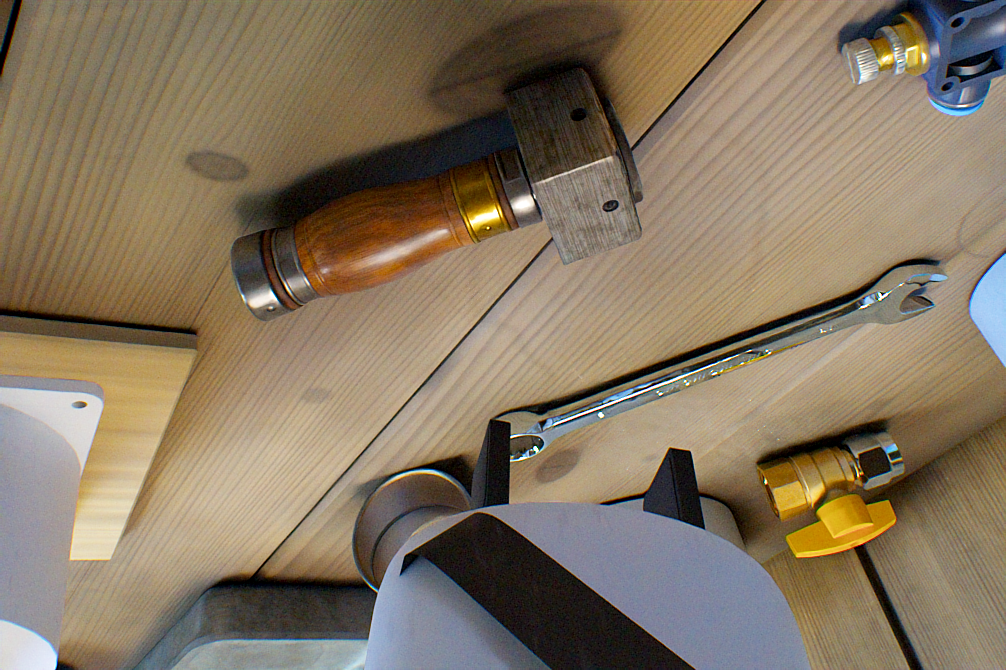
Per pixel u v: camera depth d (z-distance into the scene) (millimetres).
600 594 132
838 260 374
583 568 135
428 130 275
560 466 469
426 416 403
